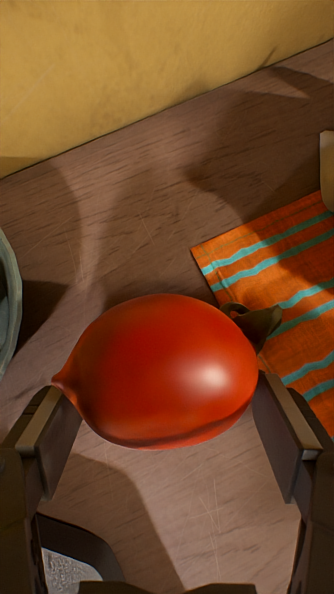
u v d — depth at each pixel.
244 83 0.170
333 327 0.141
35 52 0.117
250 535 0.125
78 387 0.083
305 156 0.160
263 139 0.162
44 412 0.087
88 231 0.154
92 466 0.132
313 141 0.162
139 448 0.087
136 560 0.124
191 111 0.167
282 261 0.148
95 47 0.125
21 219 0.156
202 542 0.125
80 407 0.084
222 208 0.155
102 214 0.156
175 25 0.131
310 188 0.156
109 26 0.120
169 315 0.086
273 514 0.127
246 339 0.100
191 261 0.150
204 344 0.083
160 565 0.124
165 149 0.163
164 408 0.078
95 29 0.119
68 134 0.158
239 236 0.151
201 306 0.096
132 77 0.145
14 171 0.165
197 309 0.093
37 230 0.155
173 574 0.123
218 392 0.082
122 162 0.162
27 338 0.144
